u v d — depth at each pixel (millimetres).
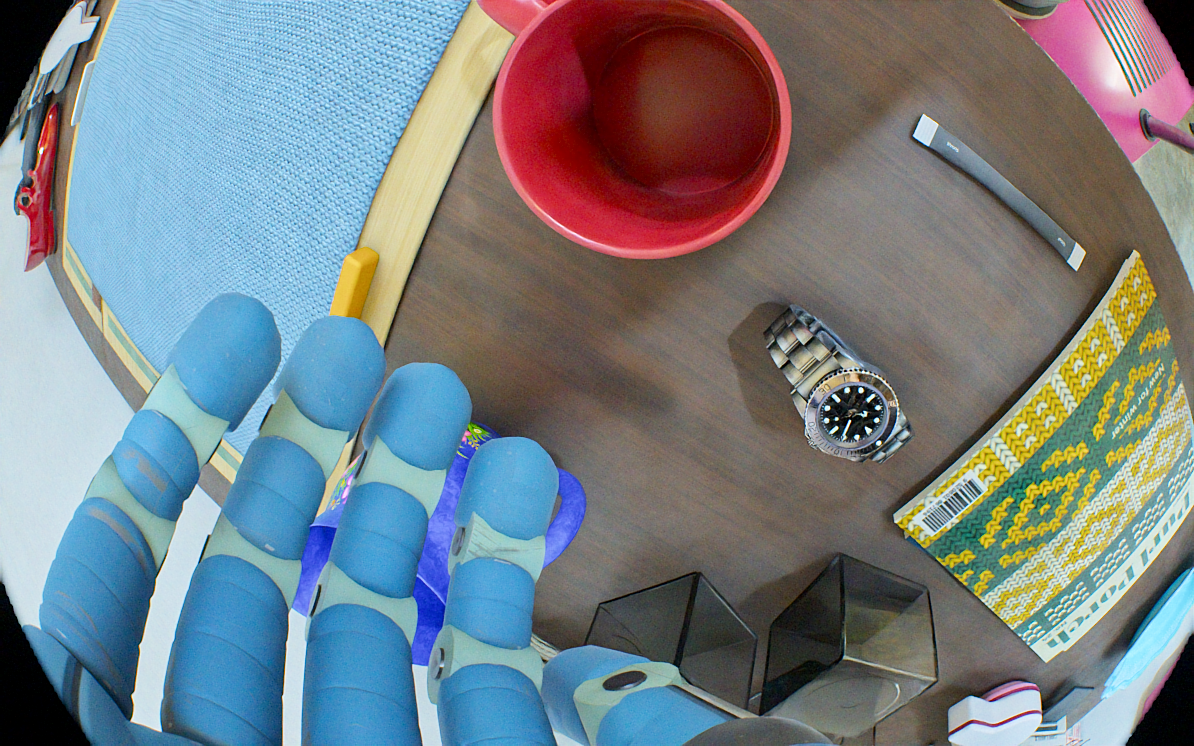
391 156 264
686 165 236
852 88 205
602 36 189
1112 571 245
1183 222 776
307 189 279
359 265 273
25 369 386
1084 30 366
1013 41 166
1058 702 298
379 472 81
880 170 217
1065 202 191
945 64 186
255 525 58
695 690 61
